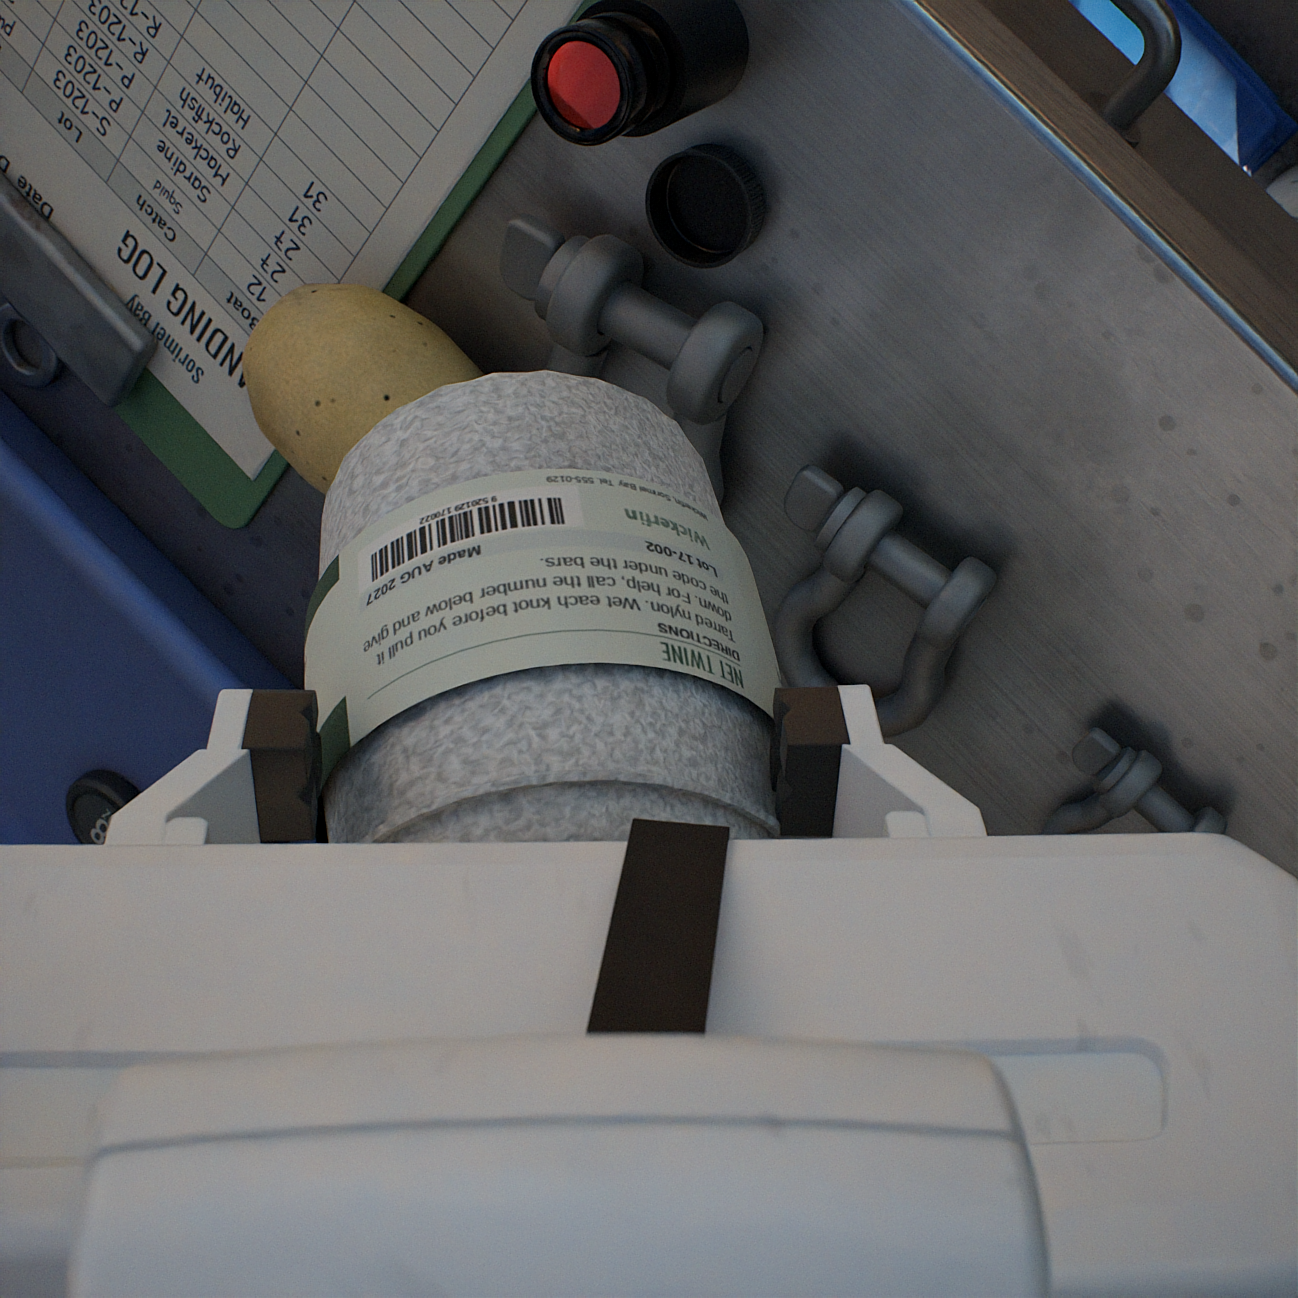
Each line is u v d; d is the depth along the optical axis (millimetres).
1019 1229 119
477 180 597
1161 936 237
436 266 625
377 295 610
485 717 288
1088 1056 224
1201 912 241
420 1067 125
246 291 664
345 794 302
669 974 219
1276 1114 213
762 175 552
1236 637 543
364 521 325
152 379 708
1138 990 230
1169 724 566
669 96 510
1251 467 518
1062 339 529
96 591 707
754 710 308
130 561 734
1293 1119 212
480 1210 116
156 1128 121
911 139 524
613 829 277
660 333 563
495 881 243
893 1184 119
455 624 295
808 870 246
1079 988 230
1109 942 236
